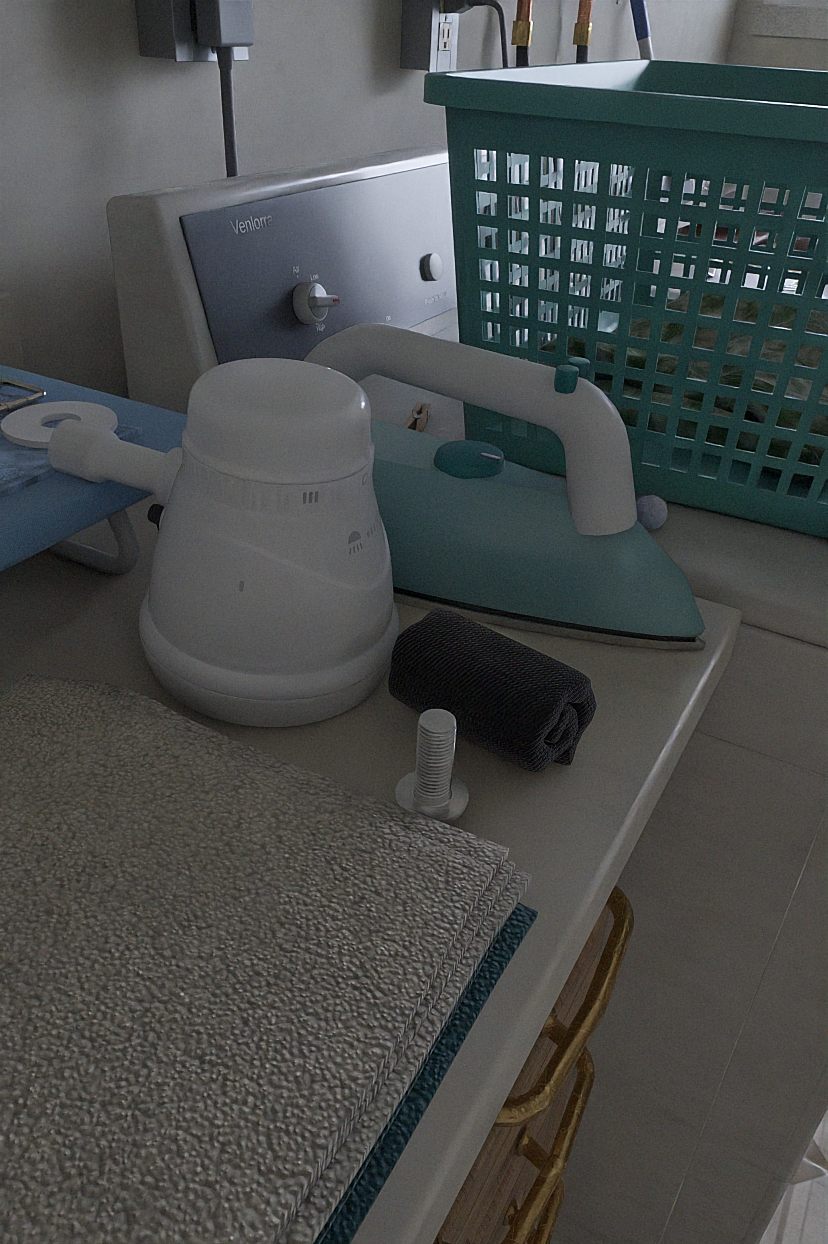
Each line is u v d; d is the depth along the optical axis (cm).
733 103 52.3
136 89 84.2
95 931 31.3
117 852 34.3
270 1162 25.0
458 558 54.2
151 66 84.9
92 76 79.9
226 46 82.9
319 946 31.2
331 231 86.1
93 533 62.3
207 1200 24.1
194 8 81.5
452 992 31.7
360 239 89.9
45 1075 26.9
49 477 49.4
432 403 84.5
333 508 42.5
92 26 78.4
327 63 105.9
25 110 75.5
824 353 58.5
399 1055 29.2
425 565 55.1
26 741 39.0
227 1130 25.6
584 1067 59.2
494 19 134.7
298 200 81.9
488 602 54.8
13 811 35.8
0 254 77.4
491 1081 31.7
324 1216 25.3
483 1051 32.5
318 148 109.0
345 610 44.4
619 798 43.4
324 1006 29.2
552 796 43.3
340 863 34.4
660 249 59.5
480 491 53.6
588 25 152.6
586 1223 101.7
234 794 37.1
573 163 59.0
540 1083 43.0
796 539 65.3
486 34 134.0
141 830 35.3
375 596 45.9
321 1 101.9
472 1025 33.2
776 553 63.4
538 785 43.9
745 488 65.7
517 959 35.8
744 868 69.6
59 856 34.0
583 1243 104.0
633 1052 85.2
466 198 63.3
